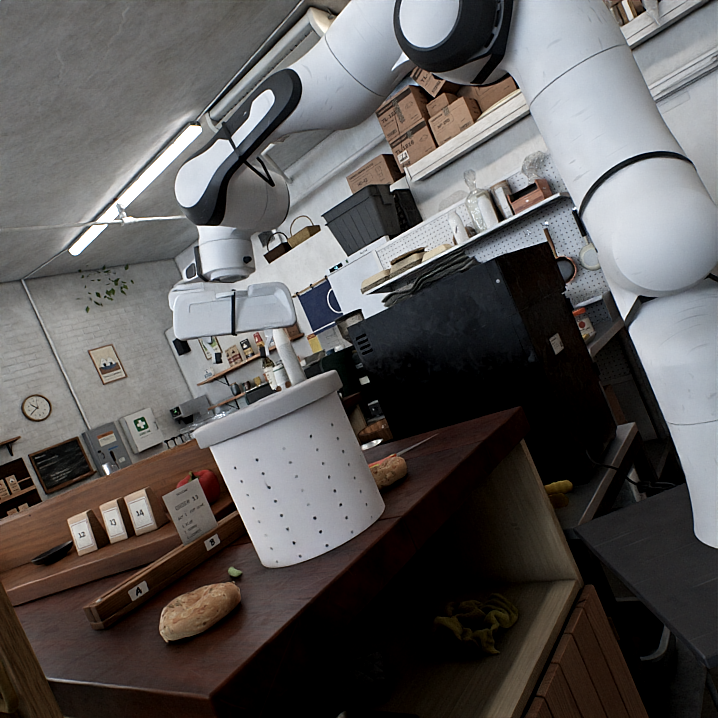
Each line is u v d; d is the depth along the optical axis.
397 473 0.883
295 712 1.035
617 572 0.665
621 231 0.537
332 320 6.083
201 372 7.632
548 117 0.611
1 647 0.543
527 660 0.905
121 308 7.476
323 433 0.721
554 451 1.301
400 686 0.979
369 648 1.145
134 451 7.003
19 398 6.255
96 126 4.260
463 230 3.007
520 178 3.023
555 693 0.867
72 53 3.415
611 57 0.572
